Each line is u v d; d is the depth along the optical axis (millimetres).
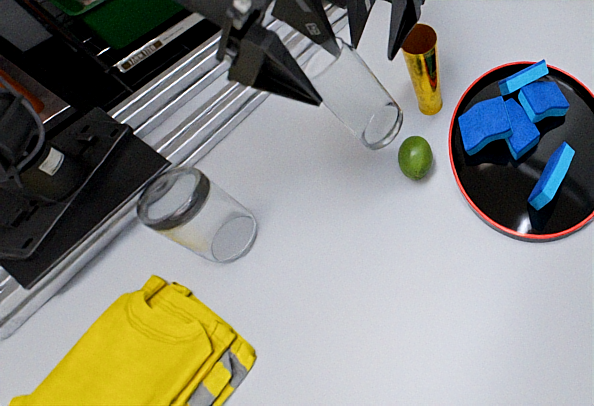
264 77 388
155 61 1585
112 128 533
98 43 1598
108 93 1476
